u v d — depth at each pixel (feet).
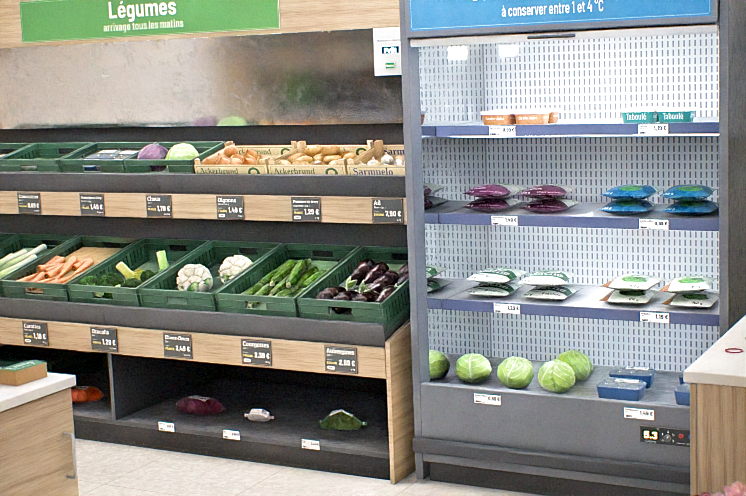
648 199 17.255
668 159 17.049
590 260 17.767
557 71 17.603
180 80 20.296
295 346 17.242
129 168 20.098
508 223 16.455
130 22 19.479
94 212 20.489
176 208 19.732
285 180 18.726
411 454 17.250
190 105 20.397
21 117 22.160
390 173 17.943
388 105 18.749
